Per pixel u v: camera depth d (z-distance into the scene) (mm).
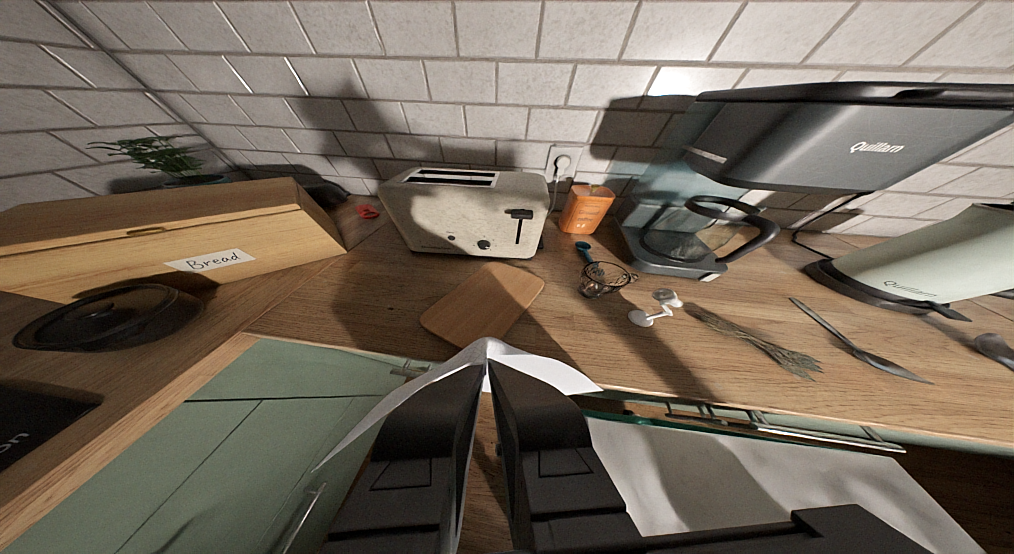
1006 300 386
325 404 483
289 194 353
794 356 270
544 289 372
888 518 254
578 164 507
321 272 390
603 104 401
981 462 798
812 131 190
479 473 733
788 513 255
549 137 464
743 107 240
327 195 575
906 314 351
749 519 250
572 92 392
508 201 300
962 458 805
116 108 455
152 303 259
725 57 330
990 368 280
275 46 391
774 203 526
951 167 414
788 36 305
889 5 273
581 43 337
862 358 284
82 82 417
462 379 81
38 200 399
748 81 349
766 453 299
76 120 418
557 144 475
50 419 205
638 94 382
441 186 307
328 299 339
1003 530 667
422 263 420
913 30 286
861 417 230
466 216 329
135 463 232
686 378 257
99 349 219
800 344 300
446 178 336
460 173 375
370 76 412
